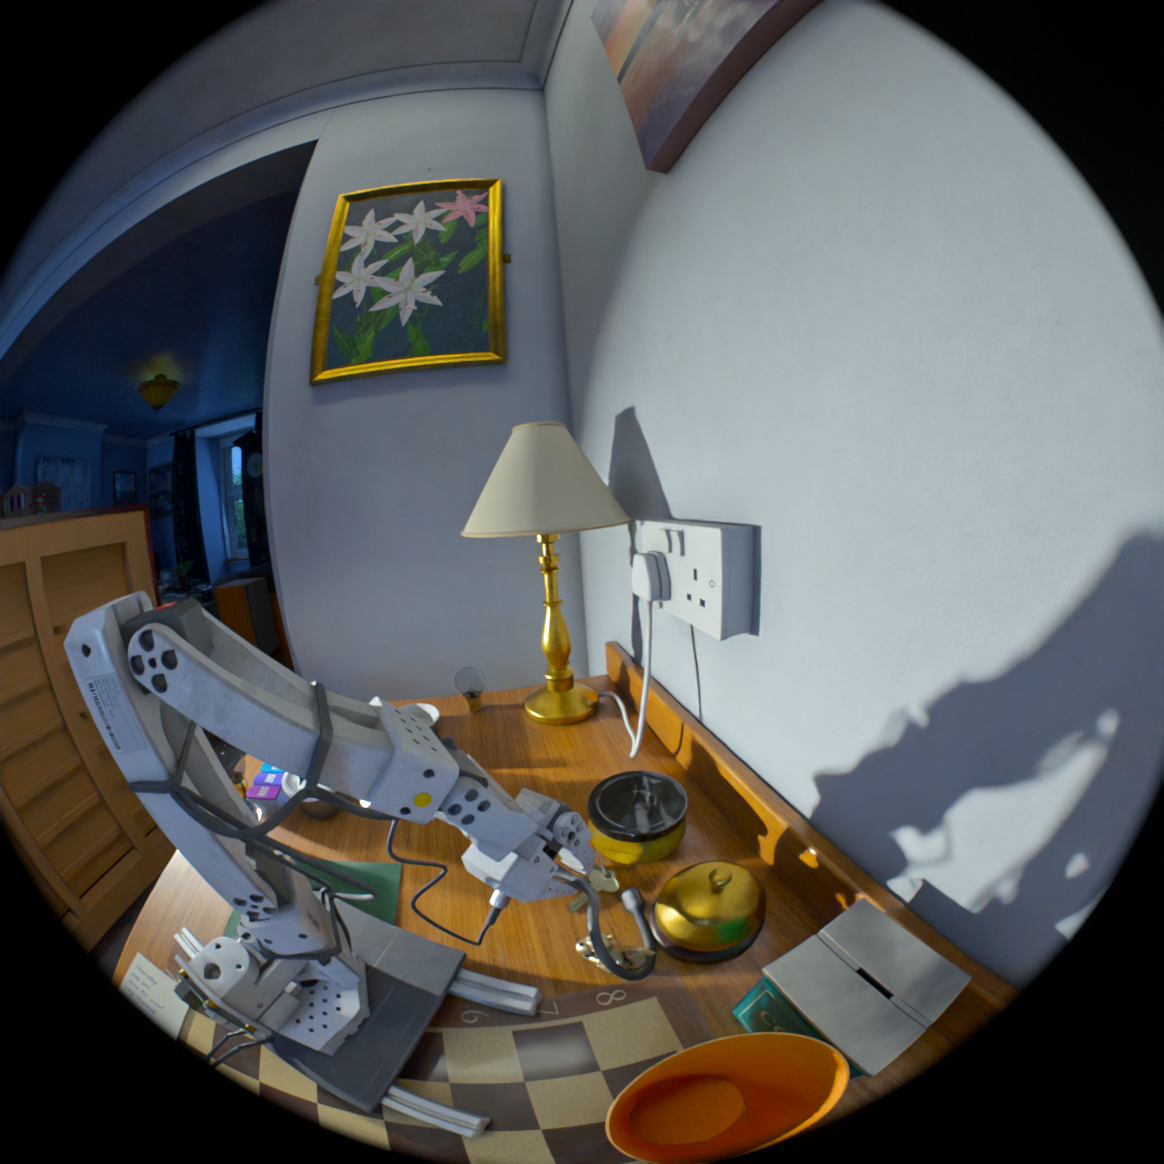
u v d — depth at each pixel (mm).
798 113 104
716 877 172
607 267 477
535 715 508
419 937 156
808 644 228
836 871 152
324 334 636
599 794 292
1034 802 52
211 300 1321
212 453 3789
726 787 293
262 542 3374
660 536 374
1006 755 78
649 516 469
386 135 559
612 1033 96
